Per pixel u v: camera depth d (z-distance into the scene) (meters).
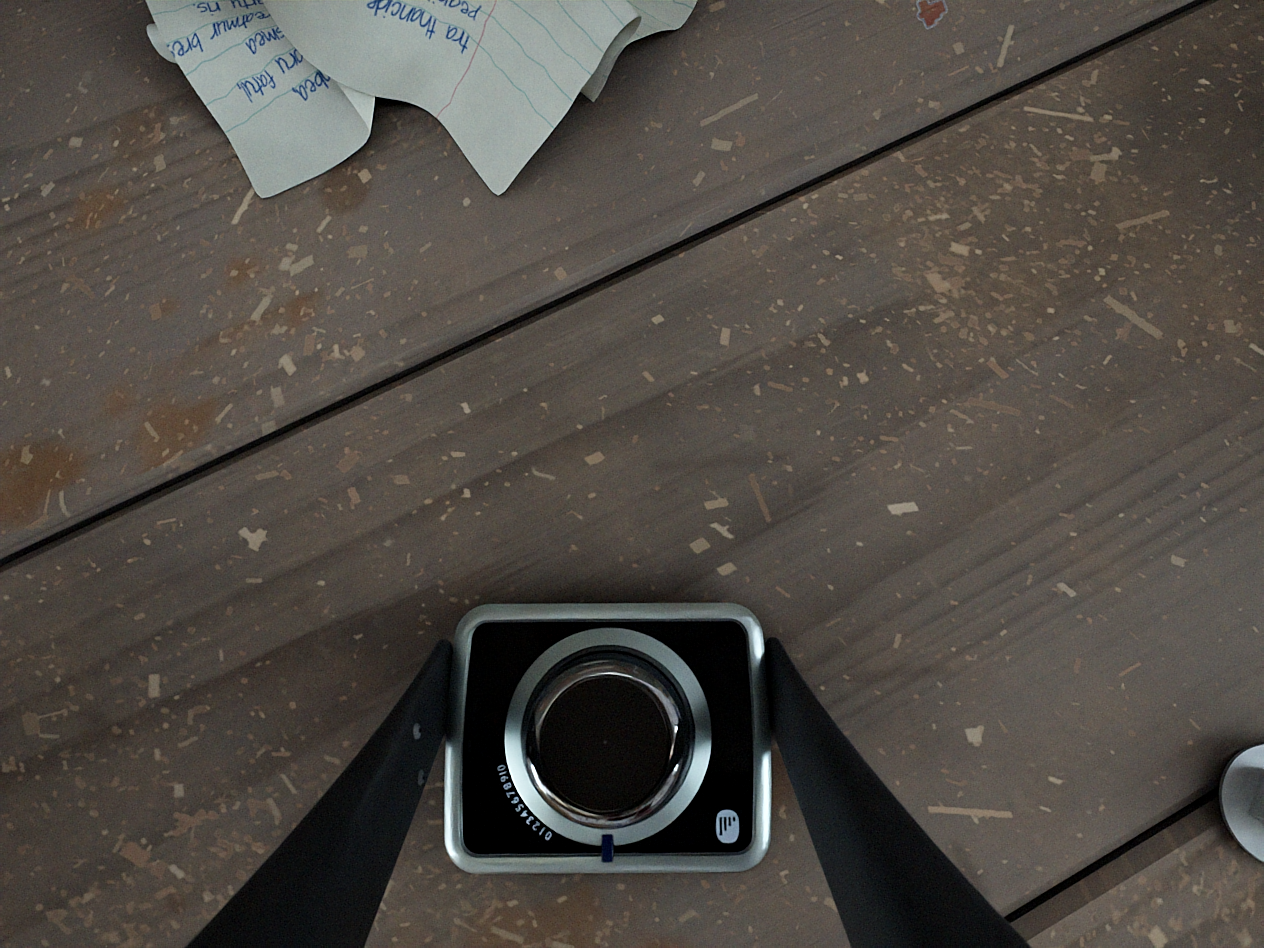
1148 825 0.166
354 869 0.099
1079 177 0.200
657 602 0.174
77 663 0.170
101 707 0.168
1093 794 0.165
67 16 0.209
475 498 0.179
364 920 0.102
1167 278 0.193
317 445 0.182
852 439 0.183
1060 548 0.177
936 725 0.168
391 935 0.158
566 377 0.186
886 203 0.198
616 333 0.189
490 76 0.192
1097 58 0.208
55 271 0.192
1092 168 0.200
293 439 0.182
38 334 0.188
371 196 0.197
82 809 0.163
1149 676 0.171
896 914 0.089
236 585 0.174
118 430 0.182
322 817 0.101
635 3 0.209
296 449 0.182
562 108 0.185
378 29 0.182
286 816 0.163
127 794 0.164
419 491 0.180
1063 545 0.178
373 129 0.202
